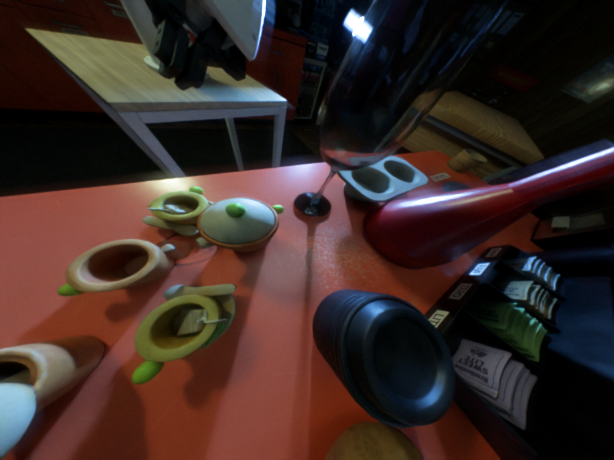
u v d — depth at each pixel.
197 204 0.182
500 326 0.174
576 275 0.278
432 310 0.203
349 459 0.097
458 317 0.196
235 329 0.146
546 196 0.125
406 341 0.111
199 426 0.111
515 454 0.126
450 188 0.472
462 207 0.160
